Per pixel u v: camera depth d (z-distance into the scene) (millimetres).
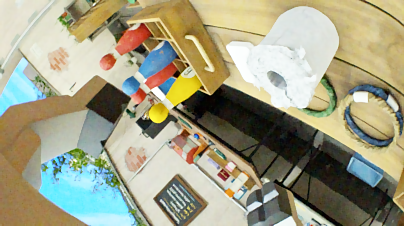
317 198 1729
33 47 2720
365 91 216
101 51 3837
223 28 418
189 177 2546
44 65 3083
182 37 443
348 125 310
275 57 199
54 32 2935
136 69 4569
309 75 188
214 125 2853
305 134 2021
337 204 1574
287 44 192
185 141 2429
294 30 199
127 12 3019
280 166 2128
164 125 2942
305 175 1935
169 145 2924
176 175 2617
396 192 192
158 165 2864
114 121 51
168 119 2939
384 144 240
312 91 192
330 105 322
